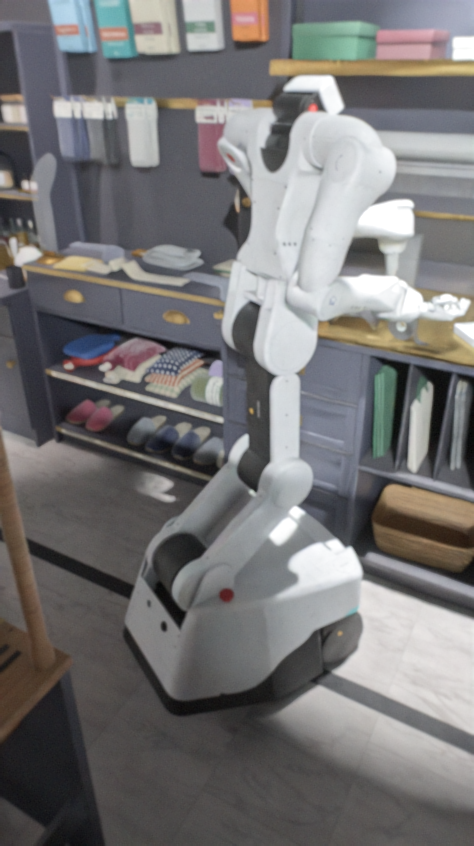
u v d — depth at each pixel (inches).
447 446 77.98
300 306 51.40
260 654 65.95
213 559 64.28
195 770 64.00
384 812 60.34
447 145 73.77
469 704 70.57
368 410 76.97
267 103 86.34
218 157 90.10
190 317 90.57
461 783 62.77
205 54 87.94
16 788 54.81
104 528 97.81
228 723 68.59
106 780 63.11
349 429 77.42
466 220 80.62
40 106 100.07
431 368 81.57
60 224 109.87
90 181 107.46
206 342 91.13
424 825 59.29
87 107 94.17
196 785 62.65
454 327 74.31
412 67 67.38
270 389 61.09
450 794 61.82
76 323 116.22
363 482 84.05
